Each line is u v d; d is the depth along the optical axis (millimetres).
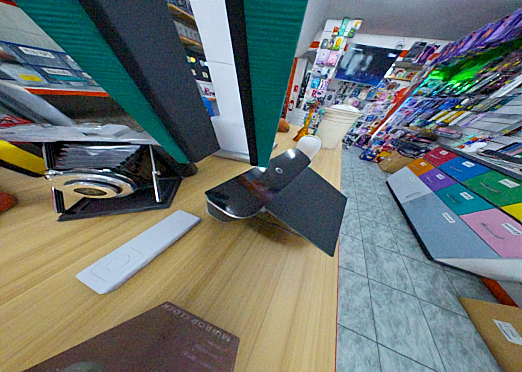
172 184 180
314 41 2527
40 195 140
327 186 140
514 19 1138
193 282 99
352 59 2148
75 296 85
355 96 3288
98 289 83
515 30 1174
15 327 72
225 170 234
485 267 767
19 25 730
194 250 118
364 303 693
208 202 70
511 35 1199
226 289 99
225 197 72
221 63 164
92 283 85
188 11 1200
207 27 139
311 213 102
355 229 1104
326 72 2402
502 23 1248
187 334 67
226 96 197
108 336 50
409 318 669
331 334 88
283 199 95
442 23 1699
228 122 232
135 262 97
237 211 71
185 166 183
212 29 139
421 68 2517
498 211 741
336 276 118
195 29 1416
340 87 3297
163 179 186
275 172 107
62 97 939
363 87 3143
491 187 819
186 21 1321
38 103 716
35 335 71
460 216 885
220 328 82
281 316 91
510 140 1137
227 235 134
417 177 1384
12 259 95
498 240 689
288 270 116
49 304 80
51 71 779
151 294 90
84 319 78
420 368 540
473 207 848
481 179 885
